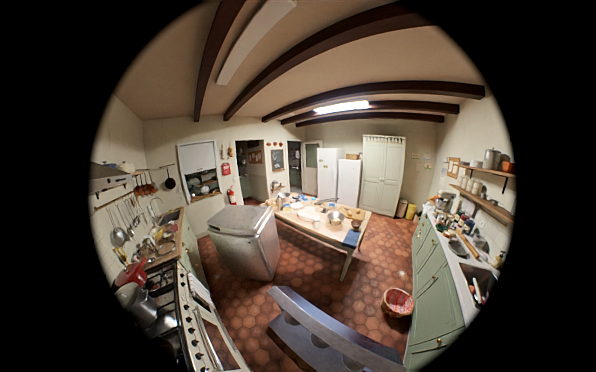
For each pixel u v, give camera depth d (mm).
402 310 642
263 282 1308
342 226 1351
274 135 3289
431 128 1623
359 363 176
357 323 693
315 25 357
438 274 487
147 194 944
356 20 242
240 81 1027
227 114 1821
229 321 682
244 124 2497
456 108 648
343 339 326
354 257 1682
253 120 2652
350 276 1344
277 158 3548
